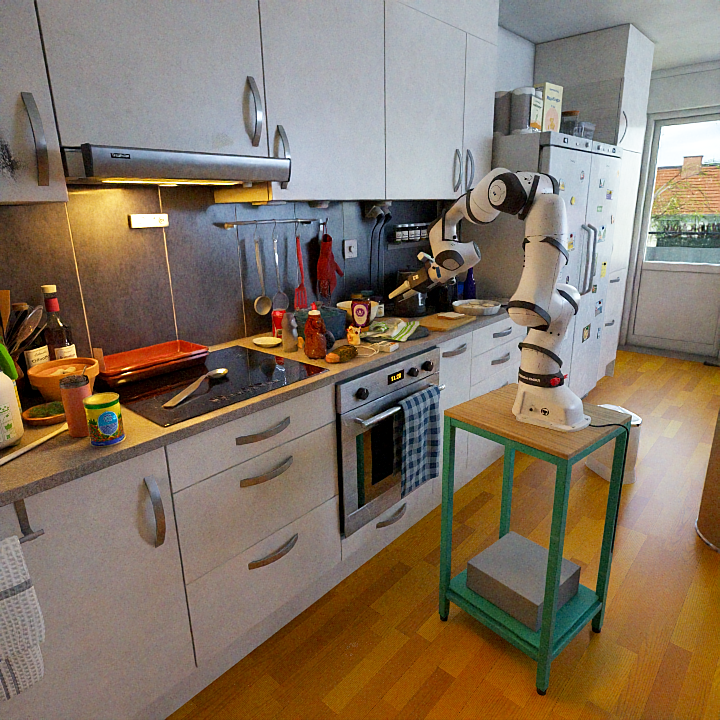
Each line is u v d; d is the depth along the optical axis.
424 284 1.932
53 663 1.139
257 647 1.713
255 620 1.595
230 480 1.425
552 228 1.359
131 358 1.729
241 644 1.654
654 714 1.458
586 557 2.110
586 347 3.453
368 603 1.892
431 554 2.150
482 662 1.637
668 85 4.307
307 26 1.668
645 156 4.613
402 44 2.023
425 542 2.228
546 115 2.823
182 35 1.371
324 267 2.294
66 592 1.133
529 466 2.852
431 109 2.234
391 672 1.609
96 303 1.645
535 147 2.545
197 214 1.854
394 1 1.948
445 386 2.224
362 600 1.907
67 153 1.229
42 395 1.407
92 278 1.623
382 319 2.368
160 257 1.778
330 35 1.746
